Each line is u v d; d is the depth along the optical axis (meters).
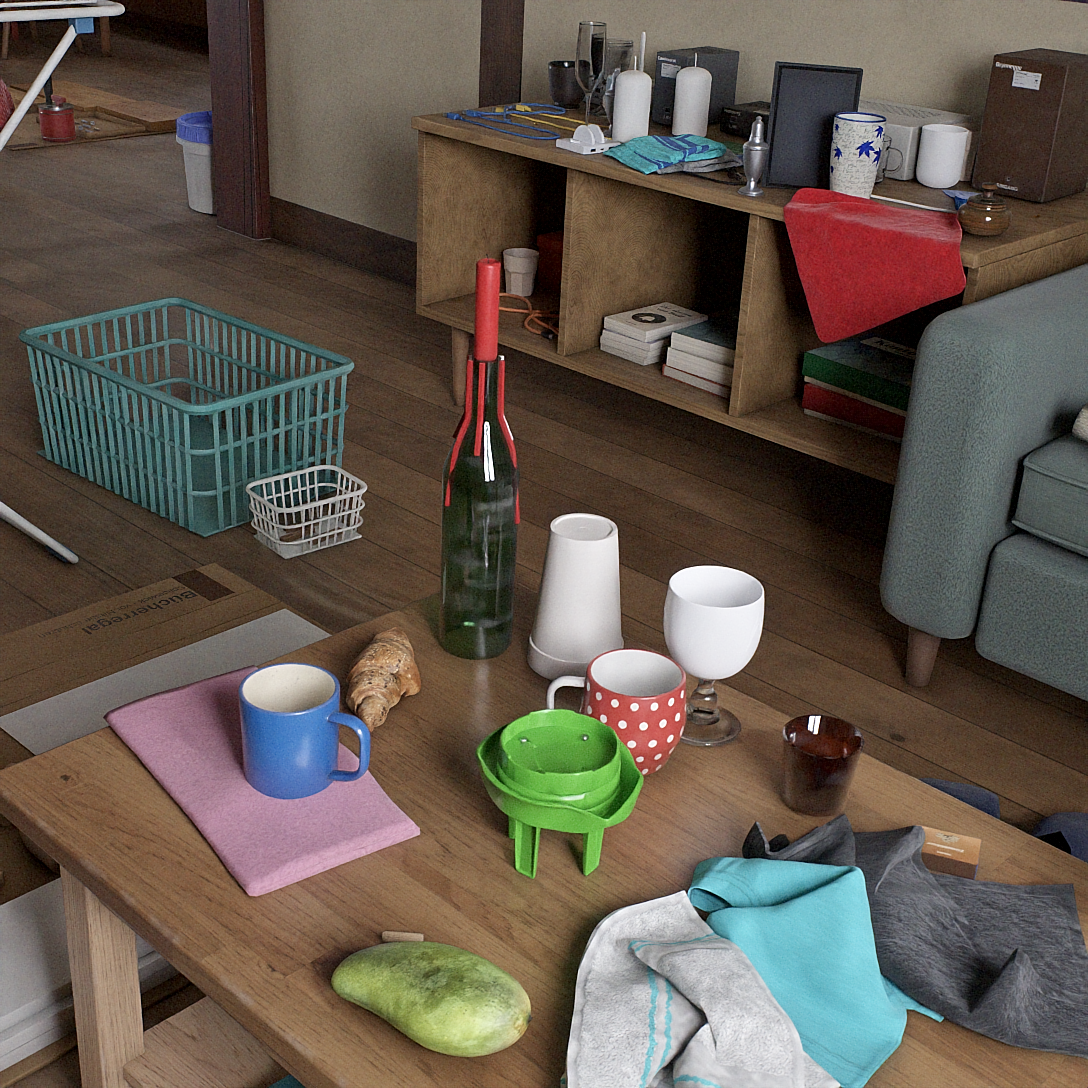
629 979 1.089
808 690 2.380
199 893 1.179
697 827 1.285
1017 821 2.094
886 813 1.317
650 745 1.316
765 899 1.165
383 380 3.551
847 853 1.175
